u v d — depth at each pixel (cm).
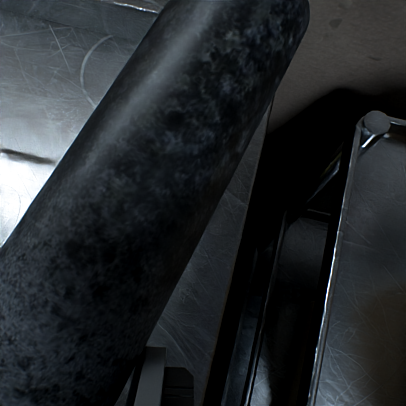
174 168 10.0
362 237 43.5
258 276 110.8
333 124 58.7
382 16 39.0
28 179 40.8
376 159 45.6
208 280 39.1
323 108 55.6
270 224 114.3
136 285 10.1
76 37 44.6
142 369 10.7
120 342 10.3
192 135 10.0
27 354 9.6
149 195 9.9
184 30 10.2
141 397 9.5
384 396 40.0
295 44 11.2
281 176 80.8
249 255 121.1
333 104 54.2
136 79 10.3
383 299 42.1
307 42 44.7
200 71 10.0
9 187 40.6
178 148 10.0
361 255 43.1
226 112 10.3
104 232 9.7
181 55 10.1
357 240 43.4
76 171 10.2
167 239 10.3
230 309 123.6
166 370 11.7
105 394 10.5
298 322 74.8
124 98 10.3
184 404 10.1
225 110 10.3
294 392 67.4
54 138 41.9
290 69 49.6
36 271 9.8
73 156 10.5
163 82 10.0
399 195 44.7
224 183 11.1
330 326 41.3
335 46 44.2
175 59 10.1
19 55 43.9
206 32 10.1
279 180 83.0
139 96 10.1
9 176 40.9
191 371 37.2
